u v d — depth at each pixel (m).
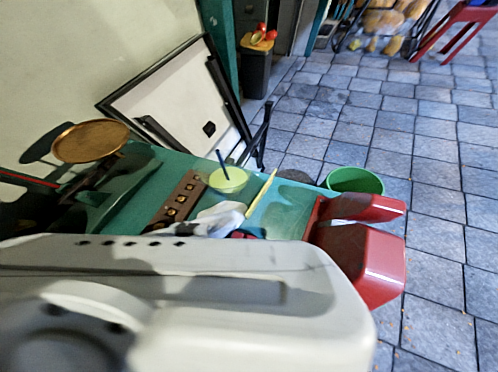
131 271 0.074
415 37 1.818
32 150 0.285
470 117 1.350
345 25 2.305
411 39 1.930
